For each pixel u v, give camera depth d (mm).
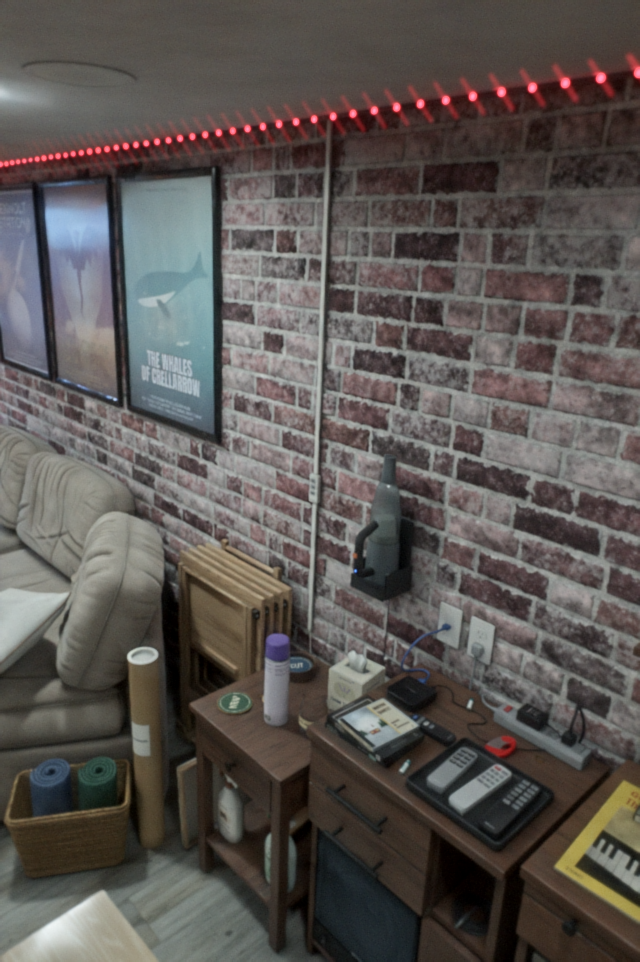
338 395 2036
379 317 1863
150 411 2812
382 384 1895
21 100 1812
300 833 2129
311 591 2283
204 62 1356
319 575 2264
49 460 3074
